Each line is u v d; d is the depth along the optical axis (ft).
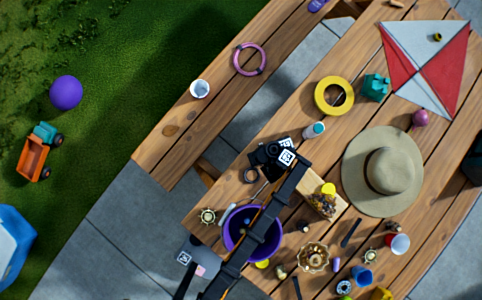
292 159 2.928
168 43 6.865
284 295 4.312
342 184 4.317
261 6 6.885
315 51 6.852
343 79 4.281
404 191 4.022
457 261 6.714
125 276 6.726
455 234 6.734
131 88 6.840
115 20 6.886
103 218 6.762
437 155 4.361
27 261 6.735
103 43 6.871
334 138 4.370
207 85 5.055
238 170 4.360
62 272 6.726
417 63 4.389
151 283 6.722
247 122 6.812
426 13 4.422
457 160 4.358
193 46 6.862
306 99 4.385
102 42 6.872
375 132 4.362
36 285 6.739
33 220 6.763
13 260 5.774
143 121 6.820
